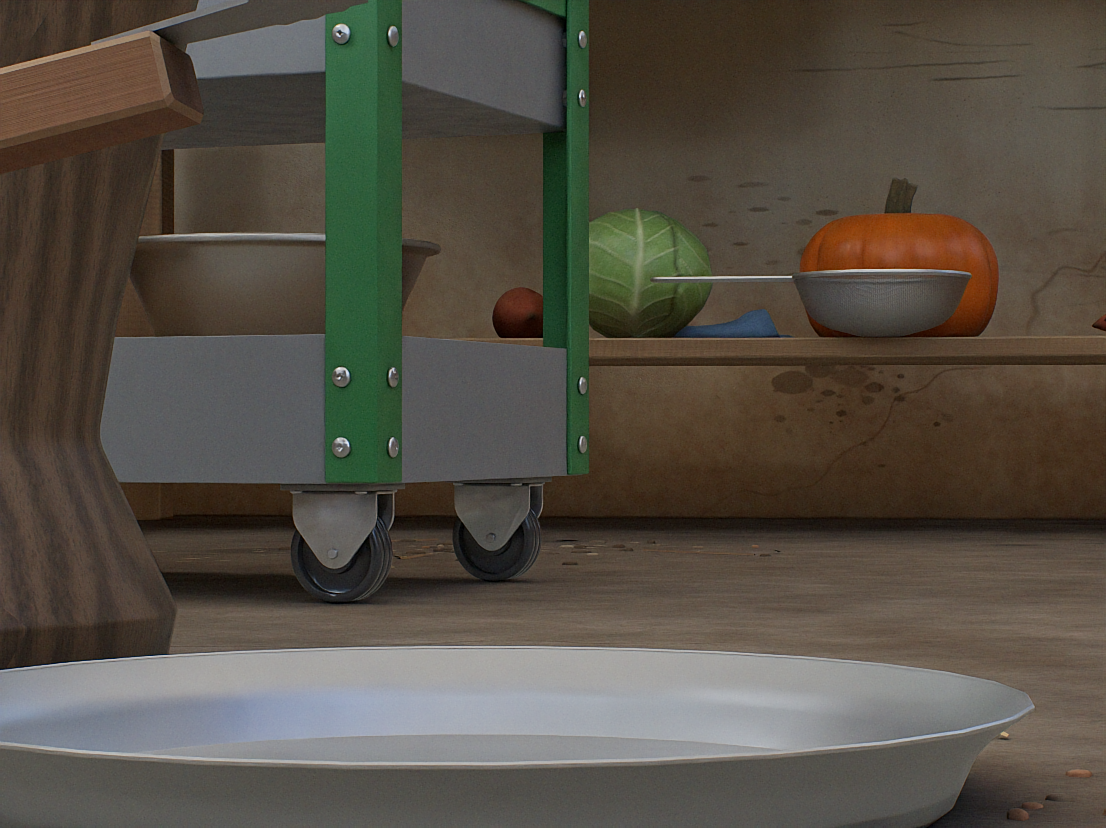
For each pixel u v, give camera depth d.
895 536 2.606
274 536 2.612
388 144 1.556
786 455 3.142
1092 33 3.102
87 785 0.629
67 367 1.116
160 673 0.864
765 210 3.147
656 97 3.164
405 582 1.823
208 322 2.753
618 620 1.459
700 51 3.158
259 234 2.692
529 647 0.908
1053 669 1.159
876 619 1.465
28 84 0.743
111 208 1.121
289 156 3.217
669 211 3.161
